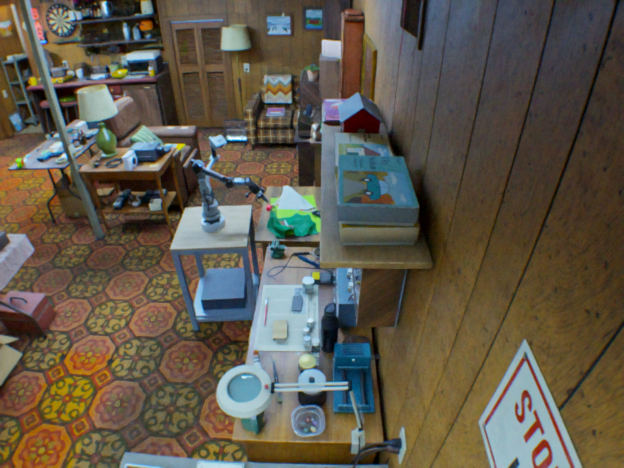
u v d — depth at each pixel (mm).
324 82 2685
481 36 558
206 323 2689
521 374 435
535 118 416
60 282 2993
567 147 357
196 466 1168
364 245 856
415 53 984
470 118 617
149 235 3531
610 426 280
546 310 393
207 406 2172
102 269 3135
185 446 1971
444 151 758
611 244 295
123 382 2277
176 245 2213
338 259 817
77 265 3170
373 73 1744
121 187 3724
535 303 416
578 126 339
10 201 4055
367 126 1270
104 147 3186
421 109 935
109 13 4586
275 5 4703
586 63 320
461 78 653
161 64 4974
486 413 525
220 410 2155
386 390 1366
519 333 449
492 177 536
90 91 3067
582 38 322
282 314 1764
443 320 750
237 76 5252
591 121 319
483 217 568
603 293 304
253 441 1291
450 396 688
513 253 472
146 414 2112
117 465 1859
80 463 1848
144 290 2944
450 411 682
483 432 529
